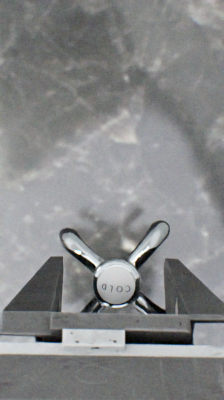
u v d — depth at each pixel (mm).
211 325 545
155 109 543
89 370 265
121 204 544
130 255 361
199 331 545
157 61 543
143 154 544
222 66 542
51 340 277
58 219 545
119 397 258
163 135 543
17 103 544
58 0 542
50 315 279
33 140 544
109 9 542
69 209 544
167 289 359
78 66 543
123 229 544
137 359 268
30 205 545
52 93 543
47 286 316
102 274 353
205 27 542
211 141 543
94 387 261
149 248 359
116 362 267
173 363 267
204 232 544
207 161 543
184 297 303
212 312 283
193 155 543
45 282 322
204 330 545
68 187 544
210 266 544
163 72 543
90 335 269
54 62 543
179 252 544
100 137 544
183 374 264
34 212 545
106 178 544
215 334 545
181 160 544
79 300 545
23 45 543
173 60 543
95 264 360
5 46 543
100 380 262
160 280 545
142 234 544
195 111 543
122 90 543
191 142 543
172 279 337
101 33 543
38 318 278
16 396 258
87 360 267
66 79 543
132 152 544
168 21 542
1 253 545
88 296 545
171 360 268
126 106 543
